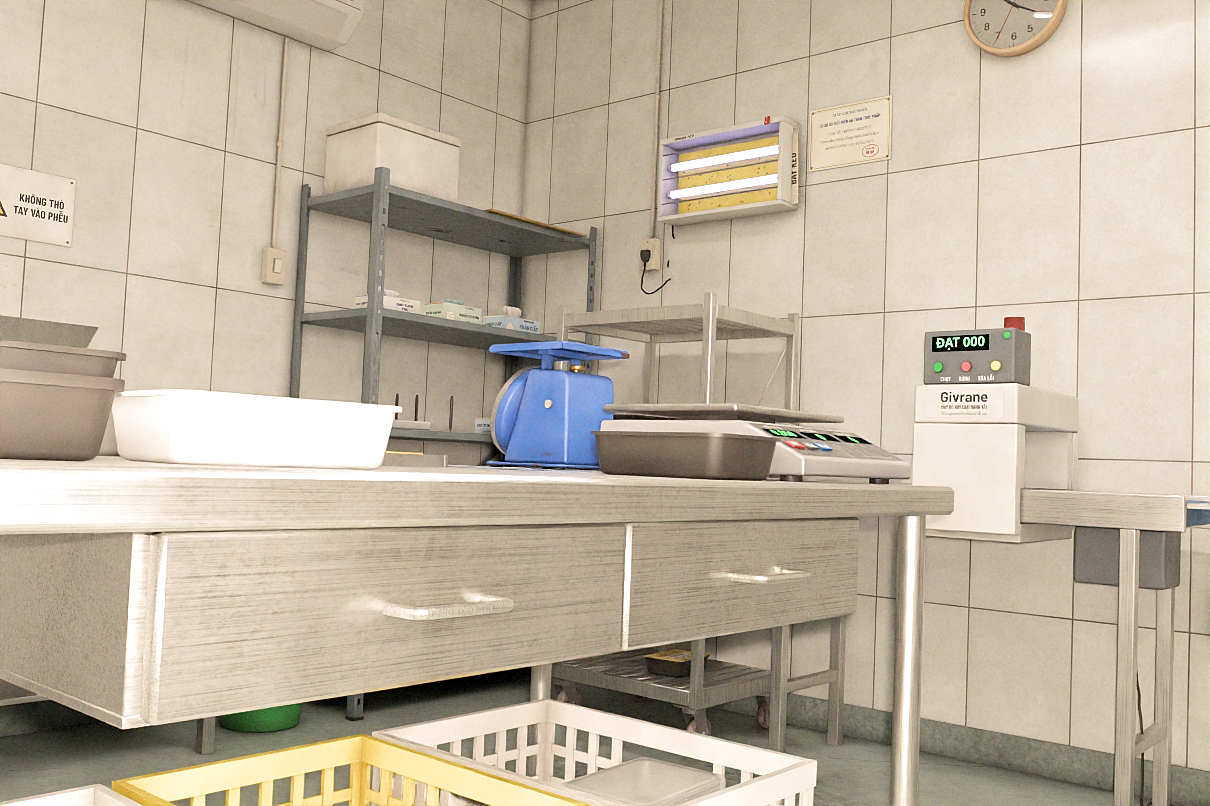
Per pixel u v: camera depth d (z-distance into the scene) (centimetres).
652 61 419.8
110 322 328.5
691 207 398.8
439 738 168.1
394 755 152.2
